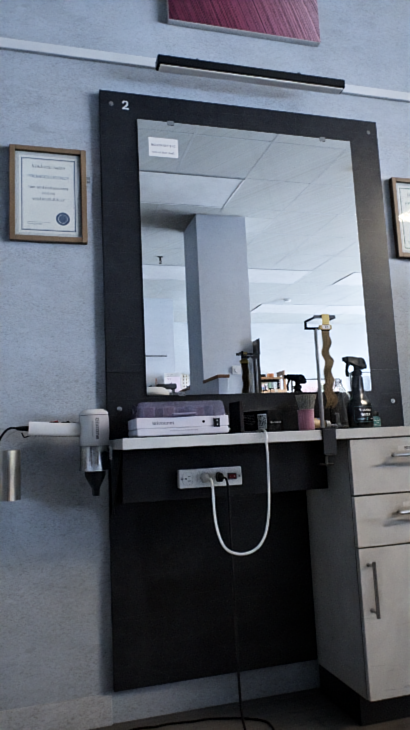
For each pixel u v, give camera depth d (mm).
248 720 1766
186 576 1881
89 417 1730
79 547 1832
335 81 2184
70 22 2077
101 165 2002
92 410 1741
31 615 1768
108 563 1849
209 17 2198
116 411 1896
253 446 1824
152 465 1731
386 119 2390
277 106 2258
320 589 1932
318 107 2309
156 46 2155
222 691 1887
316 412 2087
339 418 1903
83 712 1757
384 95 2382
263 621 1928
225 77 2092
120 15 2134
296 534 2001
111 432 1882
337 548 1820
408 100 2413
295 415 2063
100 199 2013
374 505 1738
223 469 1755
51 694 1751
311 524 1992
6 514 1789
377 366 2181
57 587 1798
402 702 1740
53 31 2055
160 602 1848
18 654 1743
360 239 2240
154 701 1827
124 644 1801
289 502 2011
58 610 1790
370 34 2430
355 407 1843
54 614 1785
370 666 1663
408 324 2277
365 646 1672
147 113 2076
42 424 1717
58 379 1889
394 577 1722
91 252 1978
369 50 2417
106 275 1952
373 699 1651
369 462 1754
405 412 2217
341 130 2289
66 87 2038
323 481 1870
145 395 1929
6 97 1975
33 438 1842
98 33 2100
